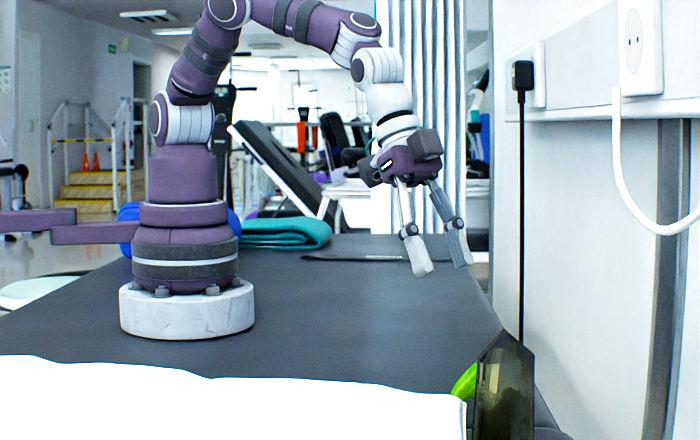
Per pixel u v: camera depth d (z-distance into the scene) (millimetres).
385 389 470
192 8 9887
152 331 900
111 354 837
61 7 9205
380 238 1748
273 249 1594
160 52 13910
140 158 13553
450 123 1956
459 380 683
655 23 538
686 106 501
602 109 721
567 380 1069
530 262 1388
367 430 387
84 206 9083
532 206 1370
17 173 7200
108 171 9690
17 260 5710
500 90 1757
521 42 1457
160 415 385
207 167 943
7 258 5795
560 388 1113
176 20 10444
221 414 383
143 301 901
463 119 1937
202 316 902
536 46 993
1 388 391
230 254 948
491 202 1907
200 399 395
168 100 921
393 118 730
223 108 6254
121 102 11829
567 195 1091
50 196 9102
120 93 11784
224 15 814
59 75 9414
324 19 780
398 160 714
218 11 814
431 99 1939
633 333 771
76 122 10026
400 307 1076
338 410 402
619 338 821
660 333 676
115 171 9036
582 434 967
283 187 3212
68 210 948
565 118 888
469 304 1087
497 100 1810
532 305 1362
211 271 924
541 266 1283
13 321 966
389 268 1370
